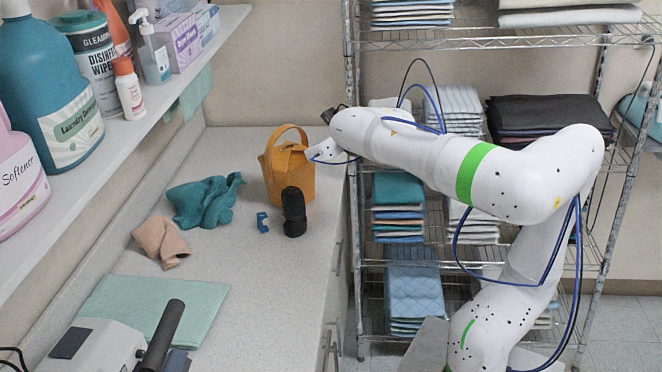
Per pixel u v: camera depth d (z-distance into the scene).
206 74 1.720
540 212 0.888
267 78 2.093
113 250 1.498
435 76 2.016
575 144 0.976
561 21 1.479
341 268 2.123
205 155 2.023
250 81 2.108
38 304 1.215
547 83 1.984
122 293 1.376
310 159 1.360
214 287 1.378
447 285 2.571
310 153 1.410
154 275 1.460
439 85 1.879
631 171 1.646
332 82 2.073
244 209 1.702
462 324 1.145
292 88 2.105
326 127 2.160
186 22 1.379
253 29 1.993
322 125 2.180
